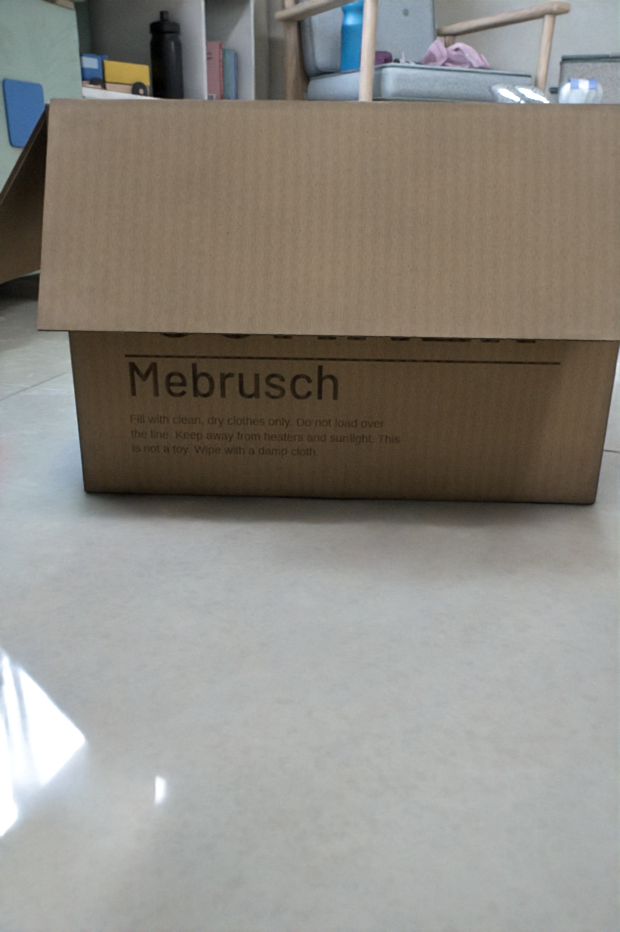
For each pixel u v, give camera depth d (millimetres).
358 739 319
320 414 522
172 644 380
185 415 525
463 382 511
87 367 515
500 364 506
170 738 319
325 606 414
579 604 419
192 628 393
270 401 520
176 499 542
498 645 383
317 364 510
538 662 370
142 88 1770
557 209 444
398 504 538
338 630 393
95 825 277
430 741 319
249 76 2123
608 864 264
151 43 1795
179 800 288
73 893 251
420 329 440
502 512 528
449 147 448
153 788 293
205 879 256
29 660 367
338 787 295
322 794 291
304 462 535
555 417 518
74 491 553
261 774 301
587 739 321
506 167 447
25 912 245
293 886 254
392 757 310
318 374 512
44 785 294
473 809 285
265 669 362
